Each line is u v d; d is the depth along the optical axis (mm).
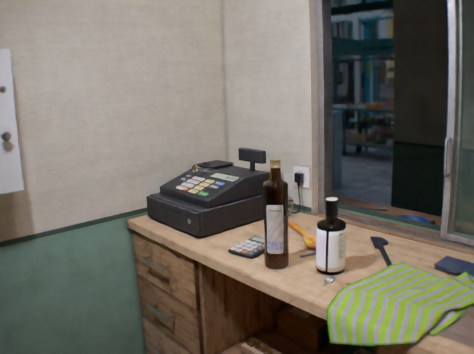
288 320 1670
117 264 1809
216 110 2049
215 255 1405
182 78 1901
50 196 1583
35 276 1576
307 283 1182
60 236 1627
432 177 3303
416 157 3384
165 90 1853
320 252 1222
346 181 6498
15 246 1512
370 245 1427
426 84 3211
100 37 1625
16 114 1458
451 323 918
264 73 1855
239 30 1924
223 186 1644
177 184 1778
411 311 969
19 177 1357
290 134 1802
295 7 1664
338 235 1194
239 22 1916
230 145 2104
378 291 1107
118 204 1779
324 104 1700
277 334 1724
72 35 1550
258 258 1369
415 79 3274
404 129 3426
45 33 1481
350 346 1593
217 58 2011
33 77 1479
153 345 1878
